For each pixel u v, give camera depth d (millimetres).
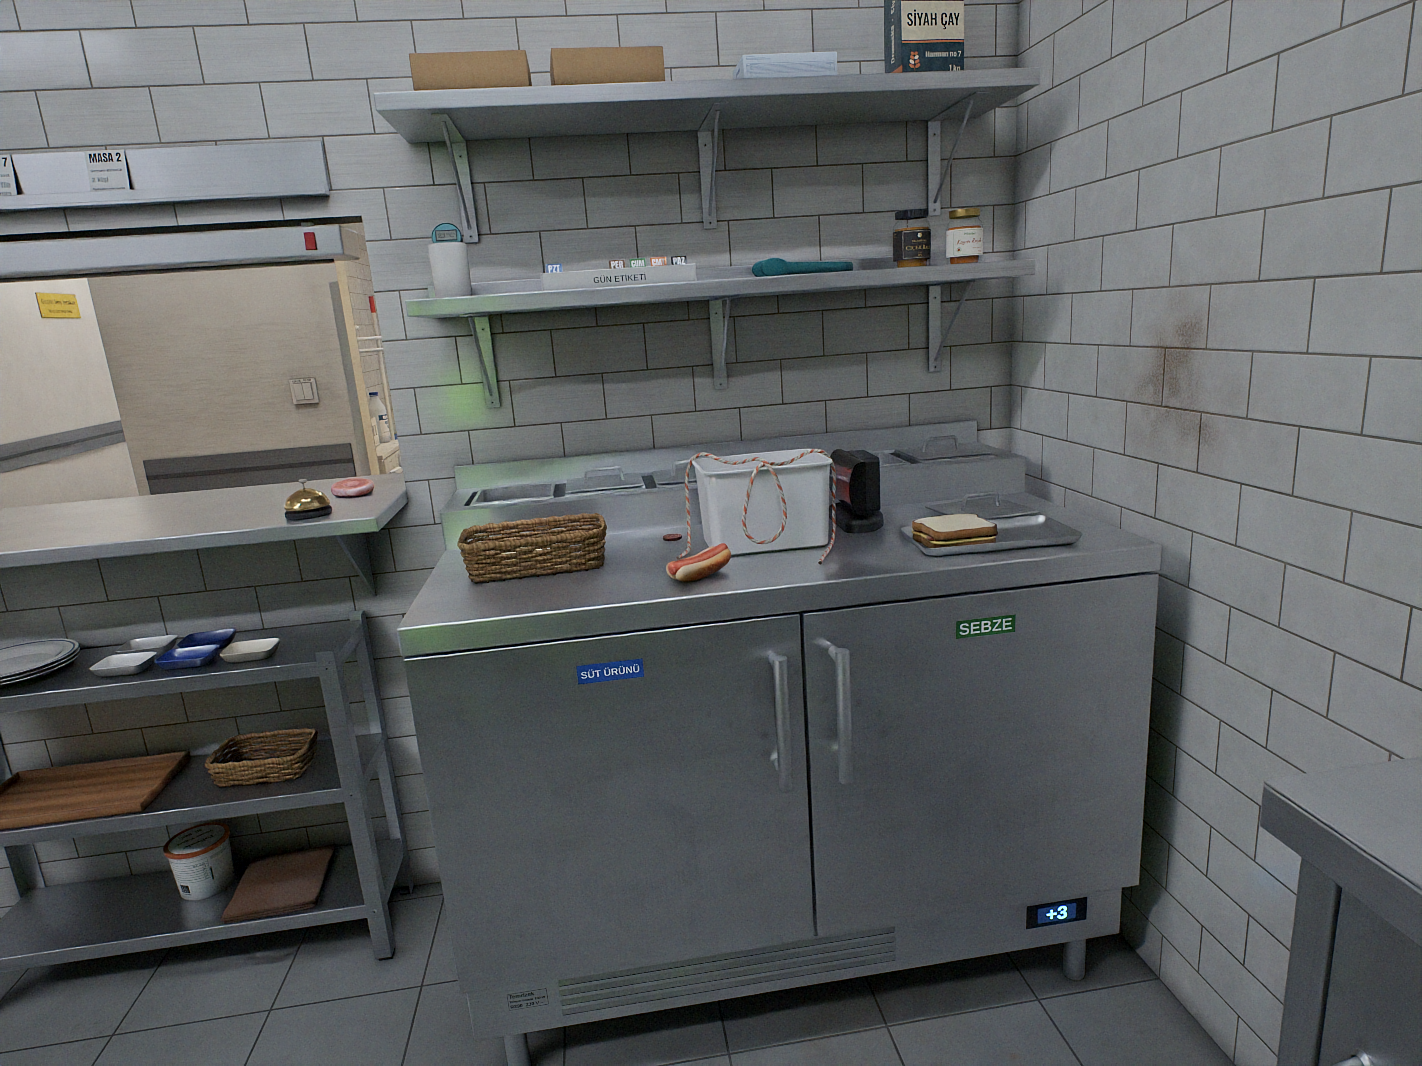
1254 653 1334
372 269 1767
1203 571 1430
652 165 1795
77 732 1908
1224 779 1431
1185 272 1400
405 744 2023
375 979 1815
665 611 1294
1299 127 1154
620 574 1431
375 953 1863
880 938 1554
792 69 1596
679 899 1418
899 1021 1616
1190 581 1465
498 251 1793
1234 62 1254
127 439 2904
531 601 1322
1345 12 1070
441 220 1763
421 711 1278
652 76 1553
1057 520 1575
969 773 1438
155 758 1919
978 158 1885
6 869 1960
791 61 1593
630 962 1433
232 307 2853
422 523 1905
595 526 1568
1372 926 669
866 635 1351
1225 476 1357
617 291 1585
